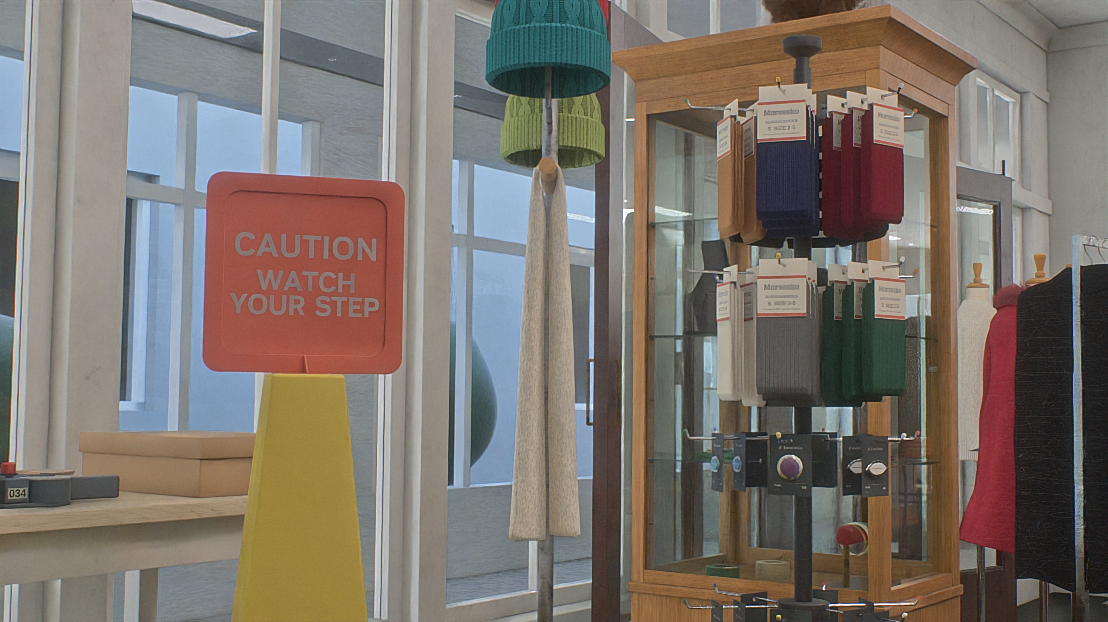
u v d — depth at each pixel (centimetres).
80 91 243.9
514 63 186.6
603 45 190.8
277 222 172.6
